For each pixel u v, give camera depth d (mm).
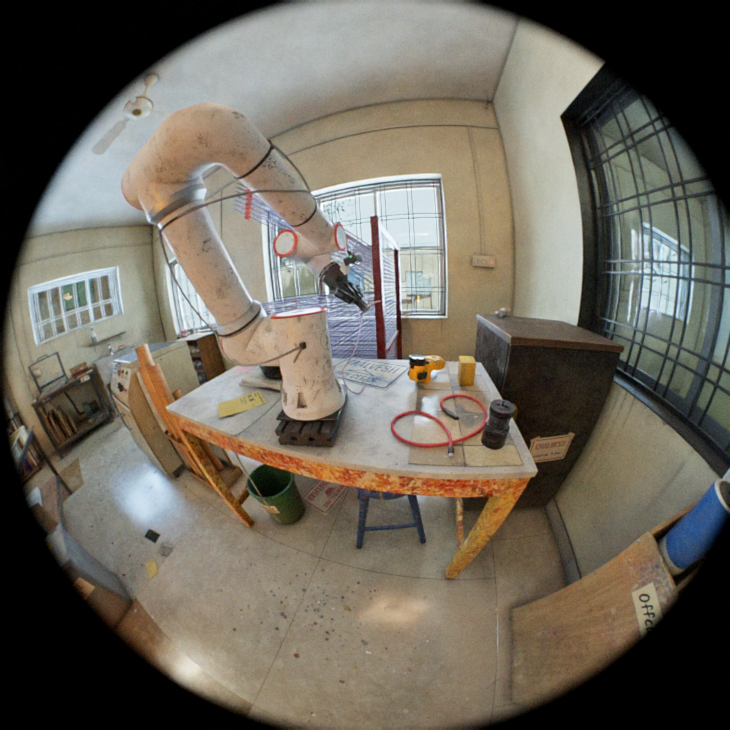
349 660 265
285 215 320
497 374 661
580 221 563
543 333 569
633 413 385
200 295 294
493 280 1531
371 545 778
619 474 388
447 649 287
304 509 952
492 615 380
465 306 1668
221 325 353
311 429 392
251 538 742
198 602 327
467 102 859
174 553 500
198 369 2309
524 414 615
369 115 1094
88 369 1205
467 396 539
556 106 292
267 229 1804
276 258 2001
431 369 632
